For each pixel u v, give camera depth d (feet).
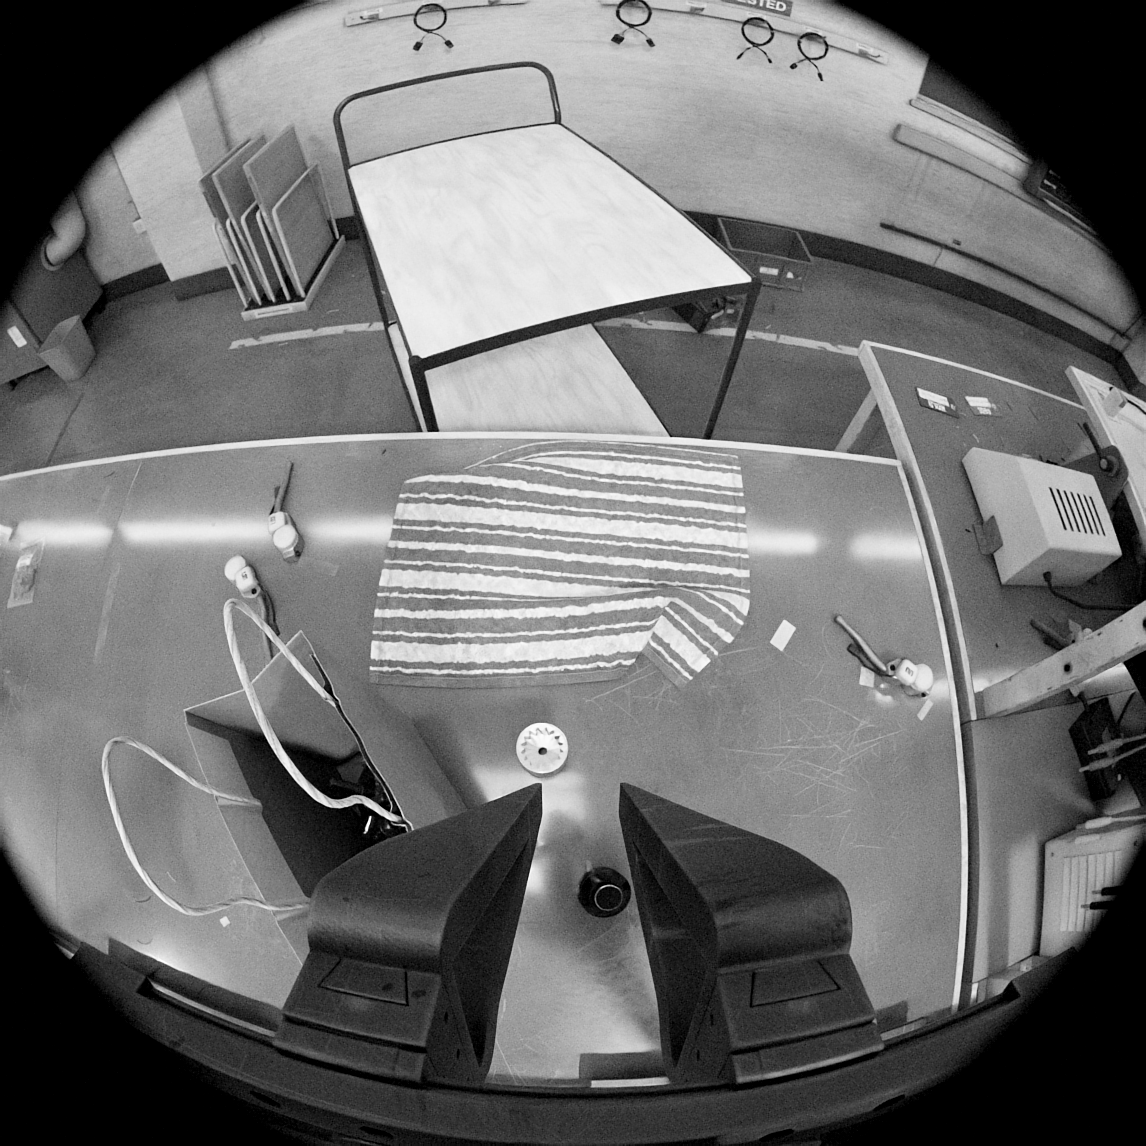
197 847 1.581
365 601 2.028
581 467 2.267
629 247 2.878
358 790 1.572
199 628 1.953
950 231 6.394
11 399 6.366
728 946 0.187
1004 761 1.771
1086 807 1.634
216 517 2.175
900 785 1.755
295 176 5.586
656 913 0.320
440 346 2.470
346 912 0.196
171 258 6.199
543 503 2.203
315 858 1.134
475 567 2.083
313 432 5.653
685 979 0.270
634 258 2.825
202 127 4.517
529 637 1.964
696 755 1.820
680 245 2.916
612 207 3.106
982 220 5.961
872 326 6.793
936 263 7.082
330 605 2.017
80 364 6.202
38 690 1.761
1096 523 1.824
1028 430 2.595
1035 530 1.845
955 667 2.014
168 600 1.998
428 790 1.224
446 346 2.470
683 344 6.312
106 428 5.816
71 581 2.015
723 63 4.711
